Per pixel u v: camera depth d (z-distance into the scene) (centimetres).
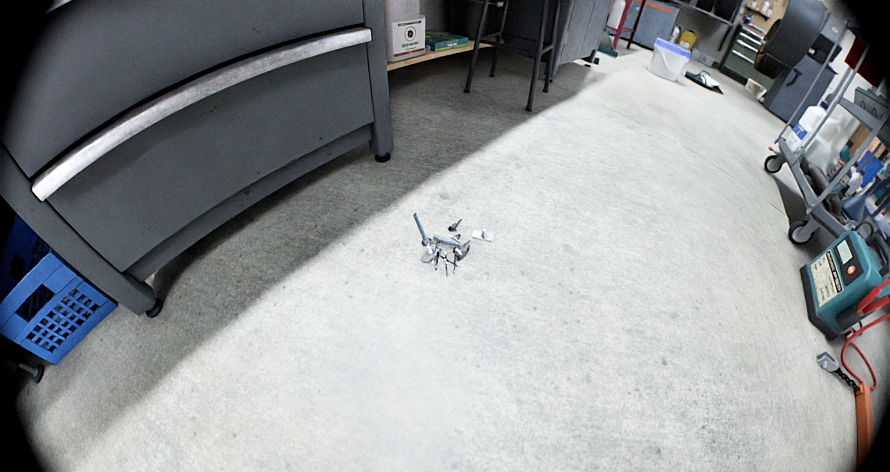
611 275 54.1
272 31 34.1
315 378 38.8
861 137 185.4
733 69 288.7
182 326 40.8
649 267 55.9
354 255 53.8
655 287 52.6
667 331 46.3
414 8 85.4
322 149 57.5
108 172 25.0
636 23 218.9
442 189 67.3
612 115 107.0
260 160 45.6
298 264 51.6
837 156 56.8
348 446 33.3
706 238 63.4
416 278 51.4
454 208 63.4
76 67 15.3
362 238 56.5
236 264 50.4
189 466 27.2
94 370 31.4
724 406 36.3
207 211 43.4
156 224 34.8
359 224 58.9
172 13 21.8
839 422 28.5
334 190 65.4
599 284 52.6
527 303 49.3
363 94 55.2
